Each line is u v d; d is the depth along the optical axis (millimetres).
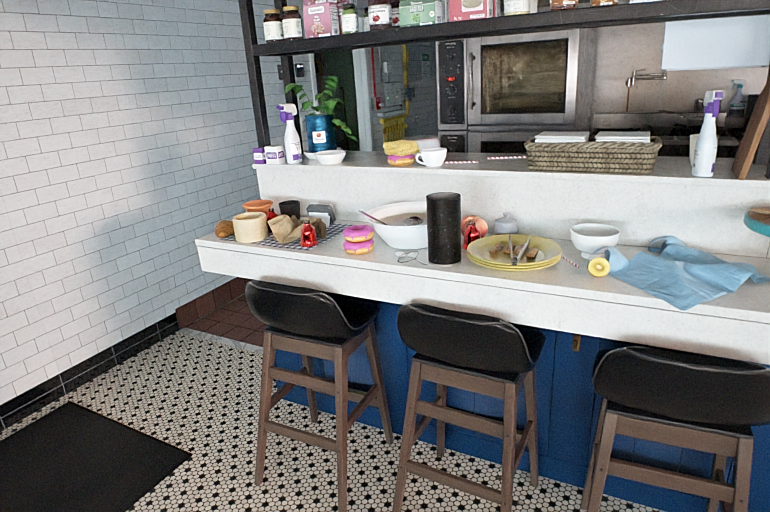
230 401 2427
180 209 3092
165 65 2879
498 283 1346
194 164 3150
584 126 3748
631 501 1708
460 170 1680
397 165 1829
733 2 1219
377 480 1890
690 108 3790
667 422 1214
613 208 1505
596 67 4004
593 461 1492
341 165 1919
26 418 2378
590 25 1573
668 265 1267
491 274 1372
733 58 1458
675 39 1511
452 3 1566
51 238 2413
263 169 2104
